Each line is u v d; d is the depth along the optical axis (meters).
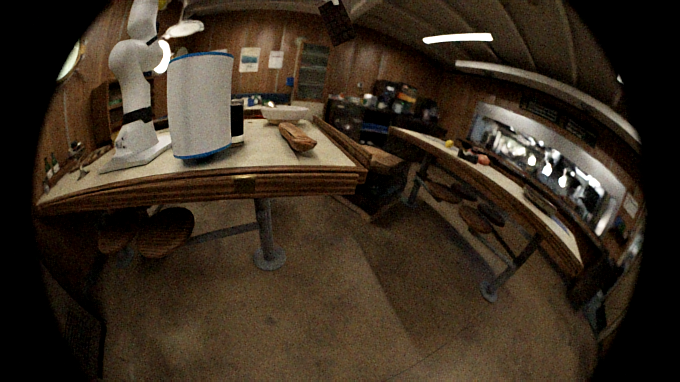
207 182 0.274
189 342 0.443
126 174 0.216
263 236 0.844
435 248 1.306
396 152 3.077
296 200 1.558
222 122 0.284
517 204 0.555
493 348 0.551
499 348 0.536
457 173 3.061
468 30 1.028
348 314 0.789
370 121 3.080
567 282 0.814
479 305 0.843
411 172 2.795
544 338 0.432
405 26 1.611
